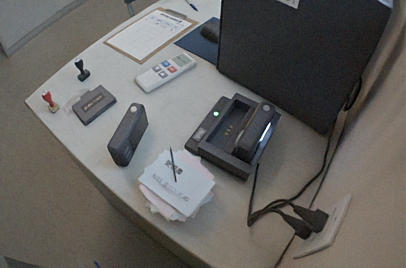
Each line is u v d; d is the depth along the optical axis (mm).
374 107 347
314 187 459
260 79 547
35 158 1285
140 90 600
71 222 1092
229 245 404
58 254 990
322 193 420
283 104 547
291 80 488
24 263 524
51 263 958
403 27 304
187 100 582
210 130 484
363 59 344
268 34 453
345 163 374
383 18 273
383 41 455
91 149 510
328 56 393
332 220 258
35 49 1867
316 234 278
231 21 490
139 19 771
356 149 348
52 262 962
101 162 493
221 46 558
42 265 945
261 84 555
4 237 996
